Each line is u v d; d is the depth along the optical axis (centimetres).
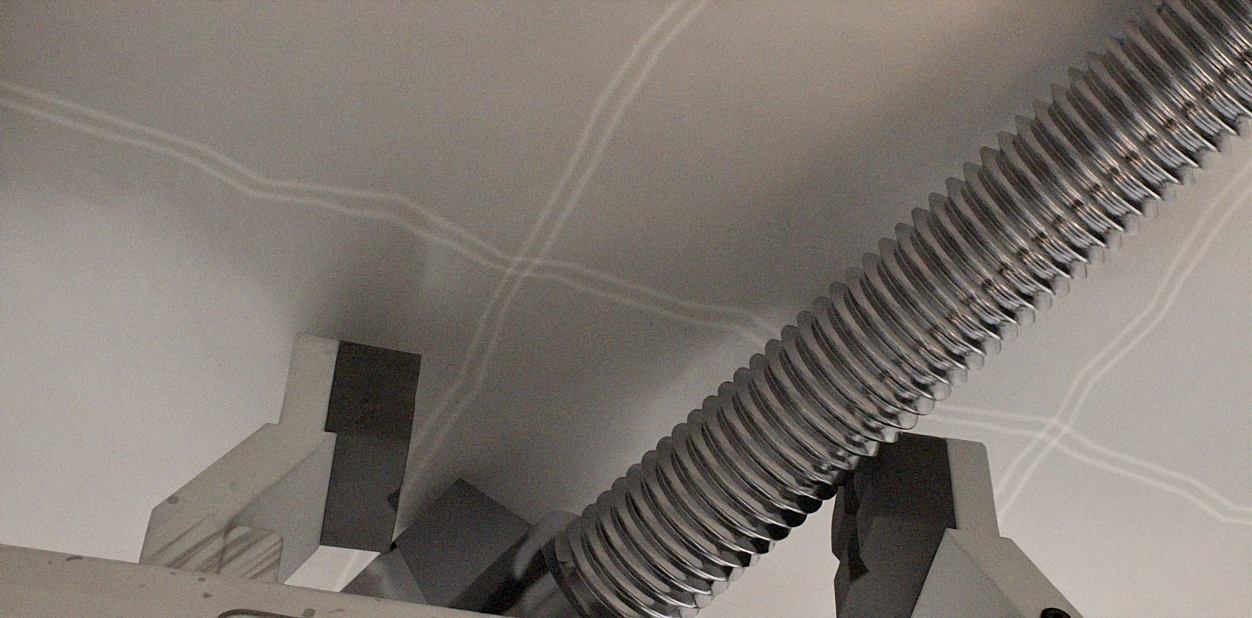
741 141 26.7
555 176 26.8
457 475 29.5
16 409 28.4
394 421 26.2
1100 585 31.5
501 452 29.3
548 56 25.9
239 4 25.2
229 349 28.1
